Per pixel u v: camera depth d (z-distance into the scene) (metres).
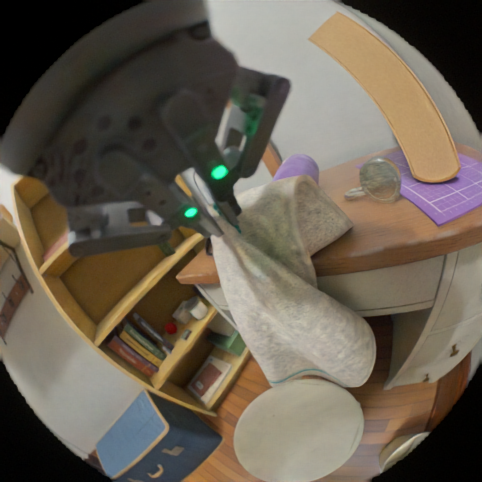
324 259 0.127
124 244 0.069
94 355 0.478
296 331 0.125
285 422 0.194
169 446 0.247
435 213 0.064
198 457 0.279
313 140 0.402
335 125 0.337
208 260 0.297
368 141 0.310
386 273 0.118
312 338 0.120
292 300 0.115
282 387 0.276
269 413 0.229
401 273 0.107
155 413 0.367
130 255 0.731
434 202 0.069
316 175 0.240
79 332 0.310
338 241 0.131
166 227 0.084
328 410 0.175
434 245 0.060
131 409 0.395
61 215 0.458
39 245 0.323
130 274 0.714
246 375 0.752
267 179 0.568
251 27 0.170
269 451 0.138
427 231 0.066
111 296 0.618
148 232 0.075
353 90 0.231
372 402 0.284
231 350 0.774
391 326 0.496
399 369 0.183
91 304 0.531
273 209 0.112
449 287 0.069
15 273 0.202
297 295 0.114
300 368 0.254
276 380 0.252
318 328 0.116
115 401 0.438
